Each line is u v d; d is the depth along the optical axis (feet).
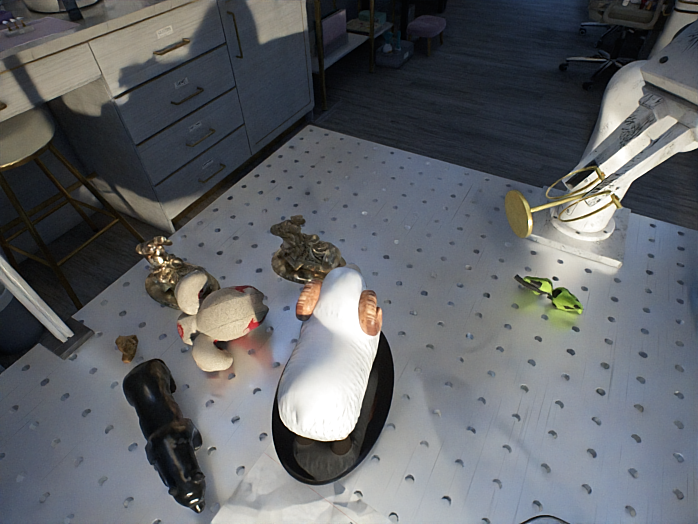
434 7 14.041
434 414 1.988
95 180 6.425
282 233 2.408
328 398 1.482
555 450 1.826
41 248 4.673
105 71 4.517
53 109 5.582
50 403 2.025
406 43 10.922
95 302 2.458
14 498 1.736
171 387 2.031
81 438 1.904
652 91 1.232
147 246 2.244
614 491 1.709
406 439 1.871
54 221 6.211
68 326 2.294
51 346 2.206
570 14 13.238
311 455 1.752
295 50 7.293
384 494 1.719
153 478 1.779
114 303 2.450
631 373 2.073
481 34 12.135
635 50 11.052
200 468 1.803
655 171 7.223
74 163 6.177
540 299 2.407
